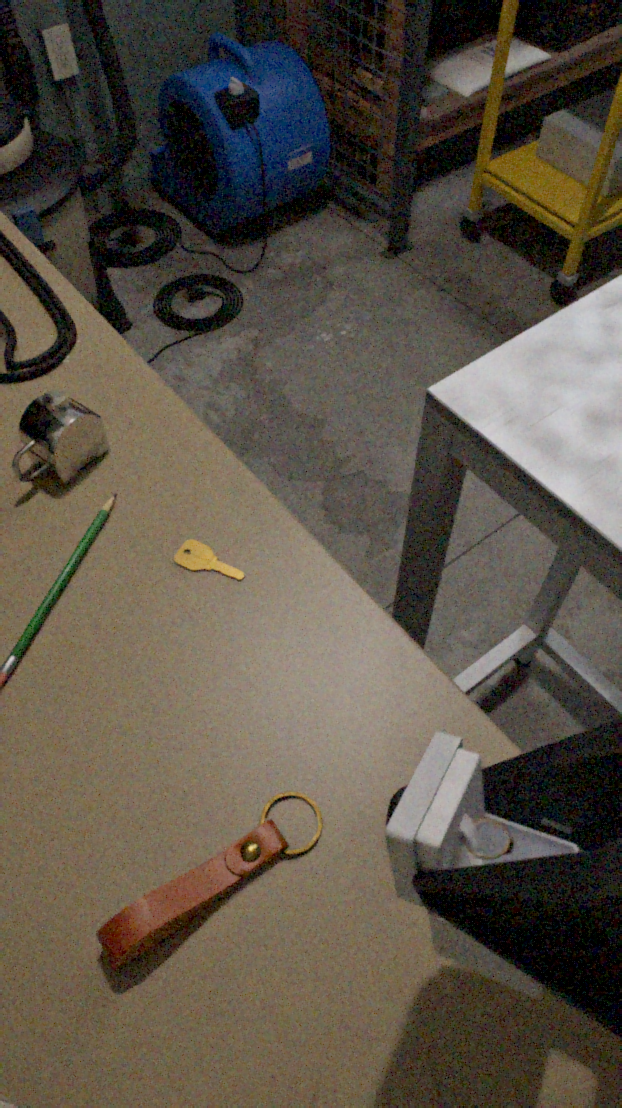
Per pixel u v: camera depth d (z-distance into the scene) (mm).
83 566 528
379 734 458
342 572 523
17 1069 366
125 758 451
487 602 1549
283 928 399
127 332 2028
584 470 565
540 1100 357
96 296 1925
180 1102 358
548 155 2045
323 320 2046
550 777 309
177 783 442
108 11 2006
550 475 563
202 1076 363
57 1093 360
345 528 1658
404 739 456
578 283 2121
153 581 520
